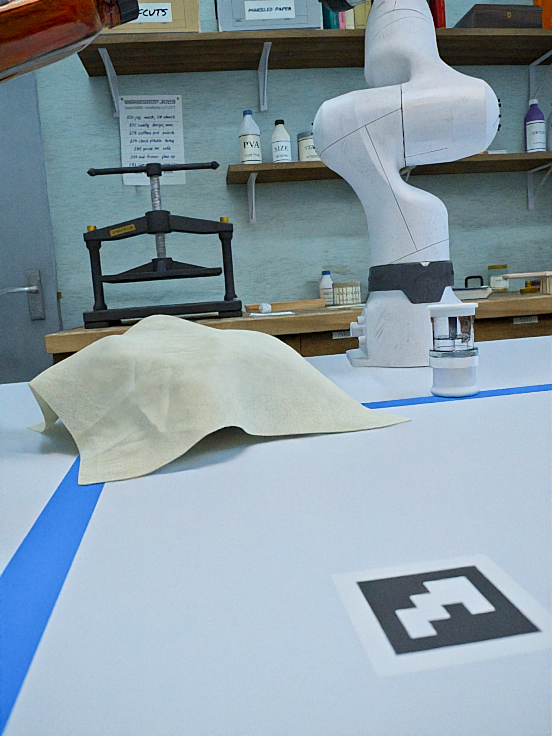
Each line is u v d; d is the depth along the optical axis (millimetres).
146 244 2016
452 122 755
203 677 179
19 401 752
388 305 812
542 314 1553
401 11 856
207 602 224
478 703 158
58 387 460
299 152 1926
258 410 458
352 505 313
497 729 148
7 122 1706
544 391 572
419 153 791
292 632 200
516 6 1851
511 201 2151
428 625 197
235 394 440
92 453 440
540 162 1983
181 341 487
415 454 397
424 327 796
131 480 385
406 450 408
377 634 195
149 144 1971
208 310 1568
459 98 749
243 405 446
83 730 159
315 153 1897
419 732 150
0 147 1712
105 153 1962
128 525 307
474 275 2170
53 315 1791
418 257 789
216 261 2052
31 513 335
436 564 240
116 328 1448
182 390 428
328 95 2026
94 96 1935
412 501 312
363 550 259
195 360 448
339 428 469
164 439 413
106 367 460
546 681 164
